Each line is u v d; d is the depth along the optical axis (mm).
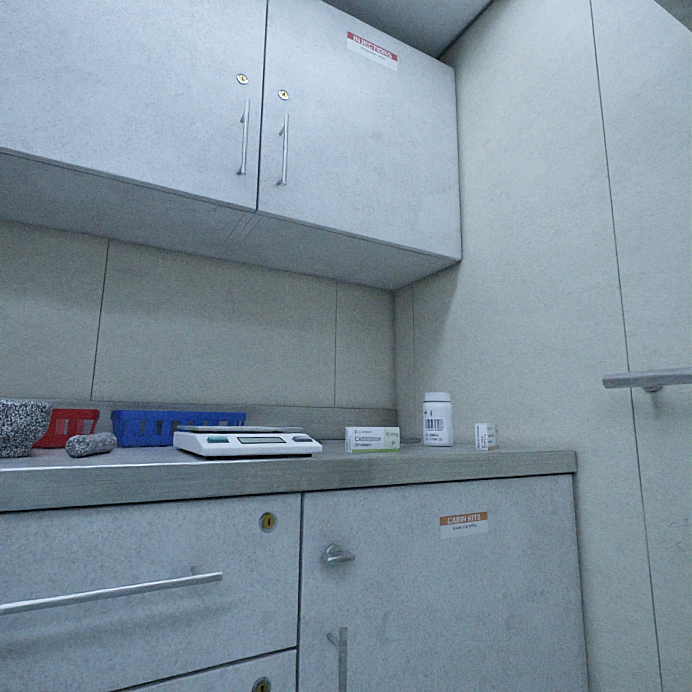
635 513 748
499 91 1120
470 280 1146
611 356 809
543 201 972
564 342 895
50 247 998
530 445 941
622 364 791
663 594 701
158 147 830
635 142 809
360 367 1344
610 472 791
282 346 1232
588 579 807
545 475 814
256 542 545
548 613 763
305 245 1084
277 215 933
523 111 1046
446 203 1177
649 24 807
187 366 1102
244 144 871
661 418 728
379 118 1108
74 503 453
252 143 926
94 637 453
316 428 1226
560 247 924
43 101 748
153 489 490
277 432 673
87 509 467
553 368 911
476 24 1221
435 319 1253
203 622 504
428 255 1144
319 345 1288
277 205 933
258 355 1195
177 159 844
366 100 1096
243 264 1213
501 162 1091
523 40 1067
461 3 1179
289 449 588
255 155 925
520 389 977
